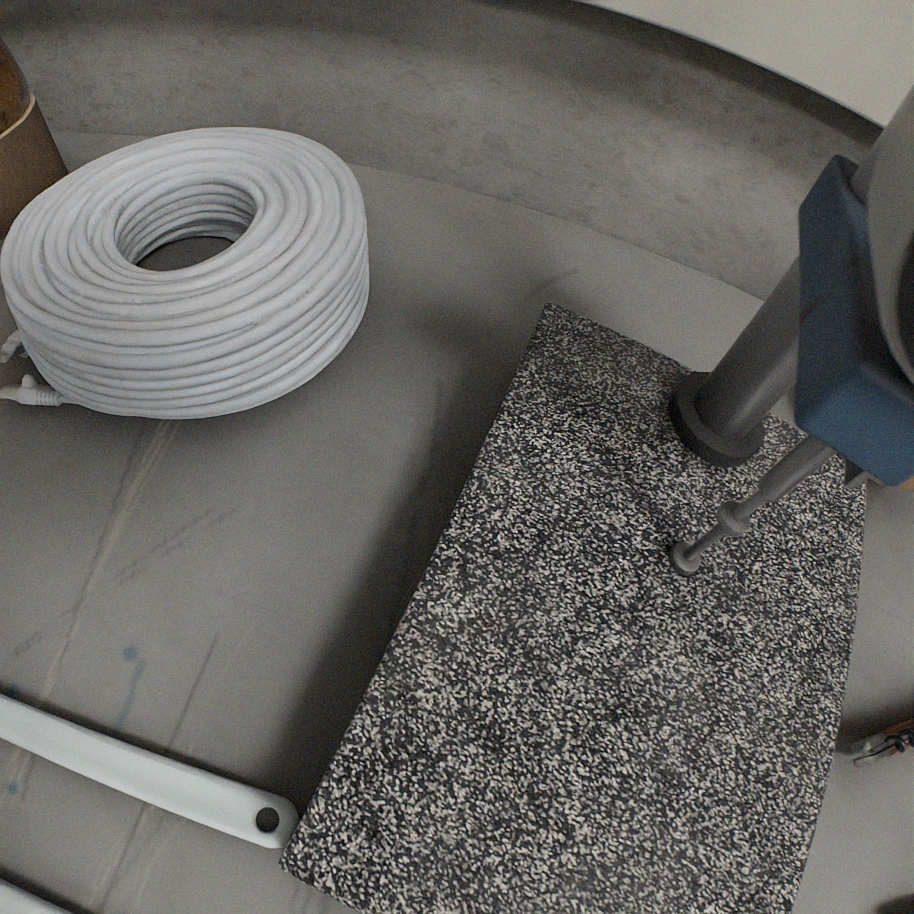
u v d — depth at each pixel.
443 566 0.186
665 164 0.272
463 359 0.262
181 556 0.237
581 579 0.183
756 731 0.164
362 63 0.291
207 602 0.231
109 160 0.243
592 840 0.158
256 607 0.229
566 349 0.212
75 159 0.336
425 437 0.250
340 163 0.238
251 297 0.206
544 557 0.186
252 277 0.209
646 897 0.152
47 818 0.207
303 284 0.210
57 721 0.210
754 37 0.161
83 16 0.299
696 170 0.266
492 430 0.202
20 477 0.254
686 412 0.192
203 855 0.202
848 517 0.185
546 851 0.158
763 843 0.153
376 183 0.308
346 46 0.283
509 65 0.260
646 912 0.150
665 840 0.156
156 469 0.251
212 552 0.237
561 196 0.325
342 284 0.222
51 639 0.229
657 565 0.183
